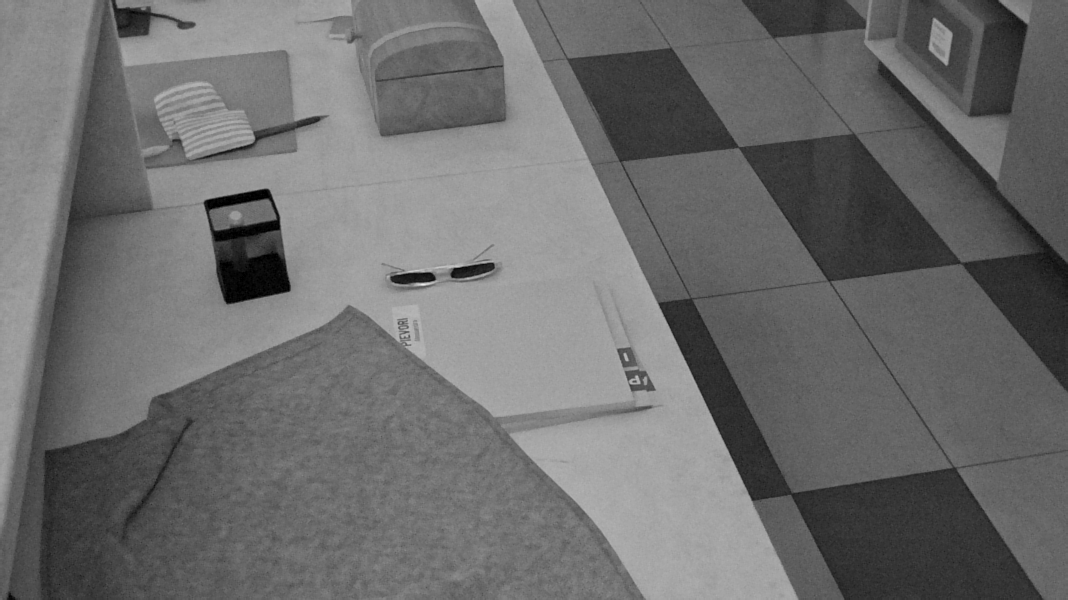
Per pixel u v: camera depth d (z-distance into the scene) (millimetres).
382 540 1248
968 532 2276
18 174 1142
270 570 1221
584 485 1310
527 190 1773
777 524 2303
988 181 3188
